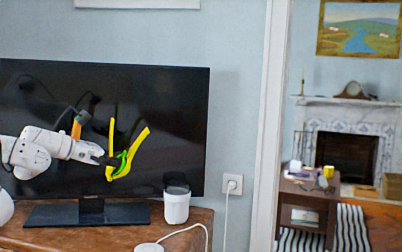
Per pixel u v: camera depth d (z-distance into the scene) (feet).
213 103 5.533
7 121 4.772
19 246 4.442
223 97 5.478
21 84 4.730
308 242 10.662
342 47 15.131
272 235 5.705
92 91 4.889
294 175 11.774
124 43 5.816
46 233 4.646
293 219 10.882
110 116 4.978
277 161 5.411
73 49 6.089
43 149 3.679
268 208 5.452
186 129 5.180
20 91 4.741
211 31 5.398
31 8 6.214
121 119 5.009
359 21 14.826
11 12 6.337
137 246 4.370
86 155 4.079
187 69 5.051
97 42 5.947
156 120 5.090
